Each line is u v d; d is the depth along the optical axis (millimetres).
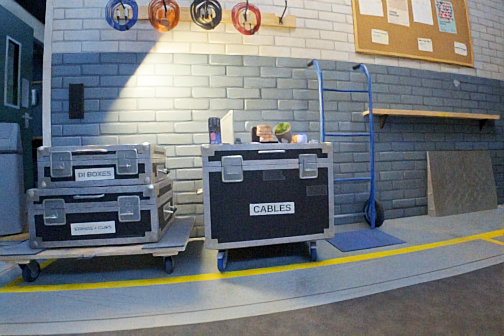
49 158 884
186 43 1427
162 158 1206
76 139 1322
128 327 639
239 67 1488
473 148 1844
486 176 1797
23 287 832
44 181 880
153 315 698
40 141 3305
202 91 1449
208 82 1457
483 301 649
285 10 1407
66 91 1309
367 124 1652
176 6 1324
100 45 1337
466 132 1831
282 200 995
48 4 1265
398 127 1700
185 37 1427
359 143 1644
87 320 662
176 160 1426
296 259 1090
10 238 1428
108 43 1345
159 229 969
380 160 1674
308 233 1017
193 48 1436
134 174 951
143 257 1154
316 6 1577
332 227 1036
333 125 1605
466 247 1081
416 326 586
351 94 1629
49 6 1266
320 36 1585
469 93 1838
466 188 1739
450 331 549
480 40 1865
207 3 1341
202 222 1459
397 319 623
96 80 1338
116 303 757
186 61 1429
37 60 3328
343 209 1626
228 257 1141
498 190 1912
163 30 1313
